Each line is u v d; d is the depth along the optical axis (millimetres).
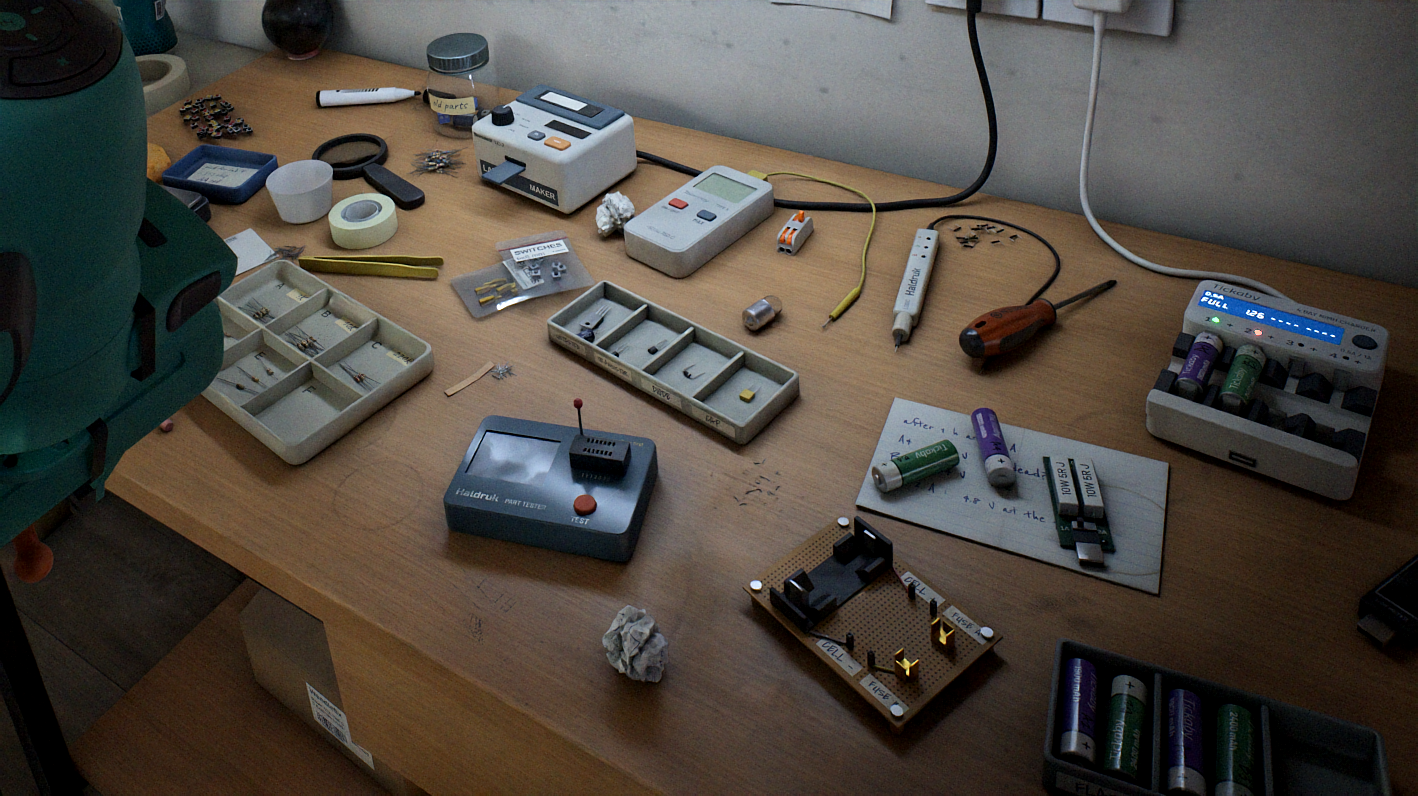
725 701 575
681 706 576
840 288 857
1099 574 613
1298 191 826
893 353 787
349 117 1203
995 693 563
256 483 747
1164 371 708
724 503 688
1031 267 853
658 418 758
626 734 566
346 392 799
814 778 536
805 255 898
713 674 589
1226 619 583
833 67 1009
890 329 809
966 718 553
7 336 364
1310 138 809
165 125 1236
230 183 1100
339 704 1178
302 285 930
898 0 952
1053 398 733
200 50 1466
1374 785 499
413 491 725
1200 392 687
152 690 1314
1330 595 589
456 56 1105
